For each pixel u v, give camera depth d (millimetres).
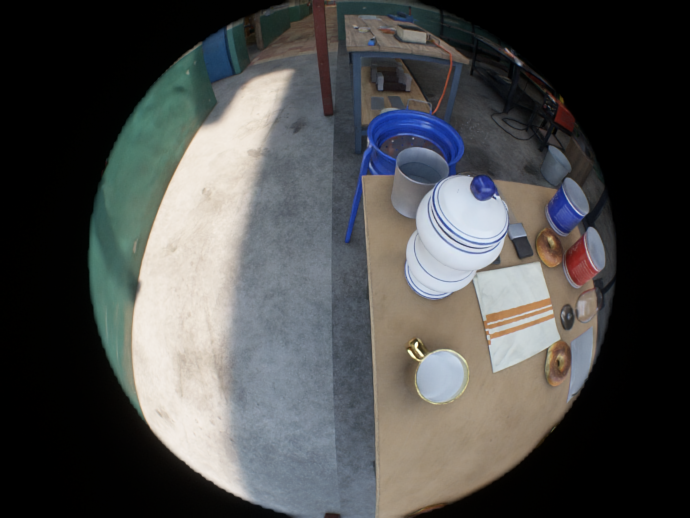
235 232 1494
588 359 339
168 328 1224
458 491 259
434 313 436
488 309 429
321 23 1119
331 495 820
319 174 1670
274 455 938
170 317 1255
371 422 1029
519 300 432
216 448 916
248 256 1420
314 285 1337
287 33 4142
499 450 300
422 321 431
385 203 539
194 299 1308
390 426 353
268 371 1144
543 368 367
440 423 349
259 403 1068
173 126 1622
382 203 539
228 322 1252
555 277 452
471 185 250
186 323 1243
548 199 550
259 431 998
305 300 1303
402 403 371
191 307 1286
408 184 442
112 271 1038
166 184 1709
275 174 1691
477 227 257
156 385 1048
